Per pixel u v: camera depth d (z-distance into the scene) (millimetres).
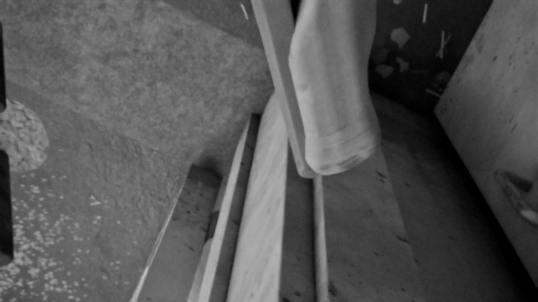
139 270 1406
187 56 1314
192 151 1353
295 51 115
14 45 1316
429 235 779
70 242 1397
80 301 1422
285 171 754
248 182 1030
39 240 1397
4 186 145
